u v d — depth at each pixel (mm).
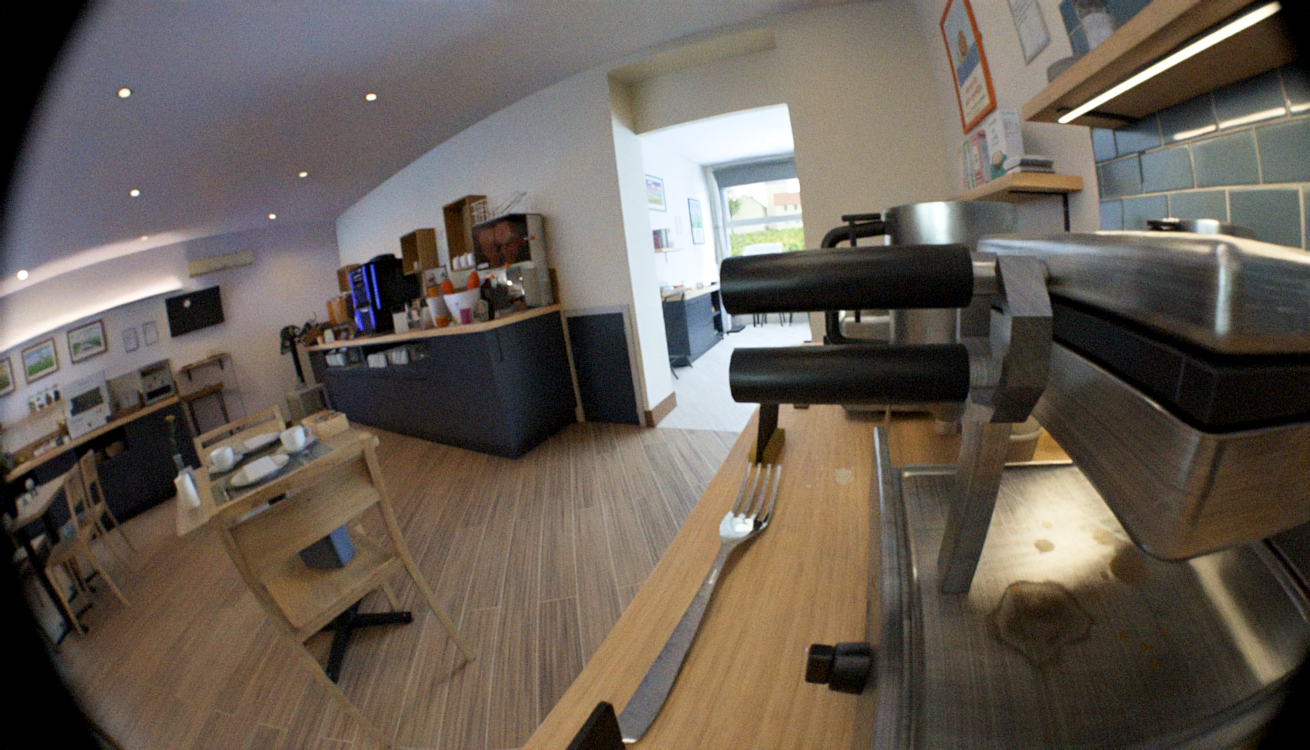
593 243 2625
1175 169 277
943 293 129
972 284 123
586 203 2562
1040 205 820
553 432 2868
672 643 200
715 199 5443
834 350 159
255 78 1002
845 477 355
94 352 1174
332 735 595
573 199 2591
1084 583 124
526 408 2556
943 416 326
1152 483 53
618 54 2127
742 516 321
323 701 701
